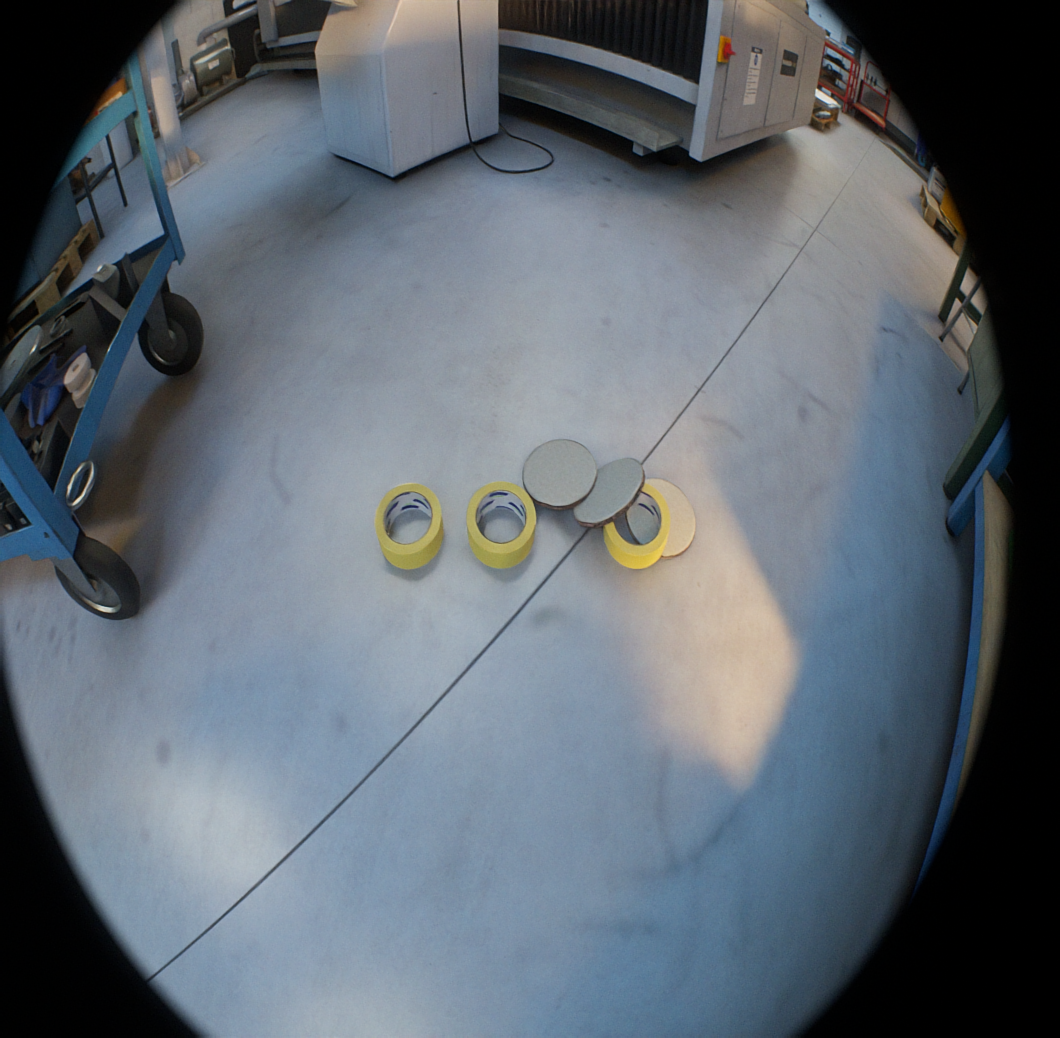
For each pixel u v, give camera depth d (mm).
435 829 542
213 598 690
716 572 715
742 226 1325
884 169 2610
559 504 745
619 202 1327
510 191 1343
